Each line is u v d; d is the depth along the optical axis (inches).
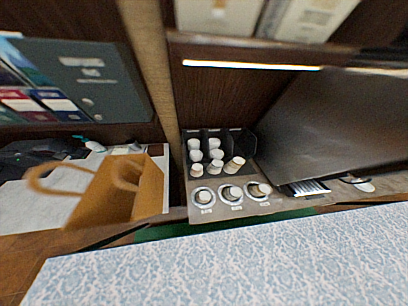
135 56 12.22
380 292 12.72
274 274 13.37
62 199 17.84
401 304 12.16
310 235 16.44
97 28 10.09
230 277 13.03
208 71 14.30
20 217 15.79
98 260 13.54
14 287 29.94
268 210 18.08
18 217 15.78
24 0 8.42
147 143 28.42
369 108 9.24
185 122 22.58
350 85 10.08
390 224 18.06
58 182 19.94
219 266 13.65
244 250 14.86
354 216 18.72
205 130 23.99
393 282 13.34
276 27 8.07
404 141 7.96
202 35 6.69
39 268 32.63
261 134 22.14
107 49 8.81
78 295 11.61
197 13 6.36
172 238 15.54
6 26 9.40
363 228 17.45
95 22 9.76
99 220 10.88
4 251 34.88
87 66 9.65
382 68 8.44
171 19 9.98
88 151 25.37
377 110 8.88
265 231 16.55
